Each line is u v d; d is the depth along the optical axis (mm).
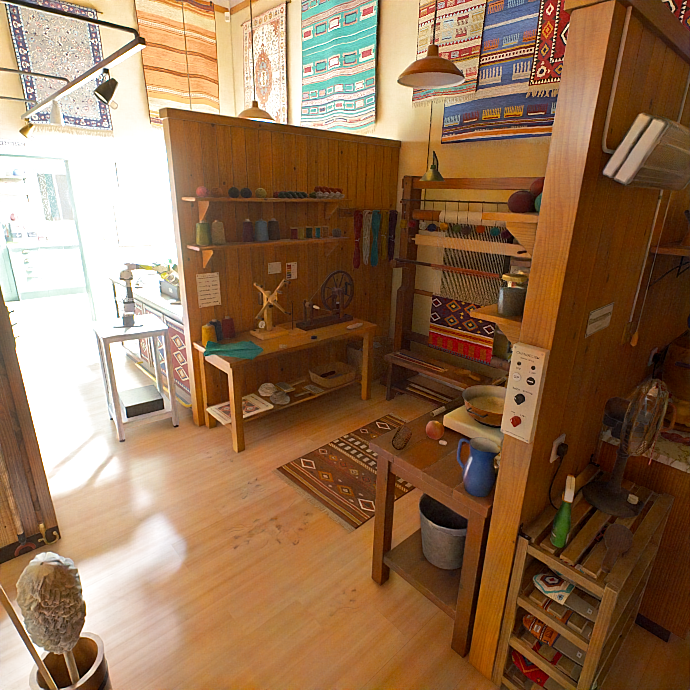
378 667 1764
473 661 1765
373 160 4055
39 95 4673
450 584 1911
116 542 2356
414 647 1846
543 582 1541
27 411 2112
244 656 1794
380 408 3896
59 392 4059
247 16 5559
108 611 1971
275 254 3596
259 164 3303
